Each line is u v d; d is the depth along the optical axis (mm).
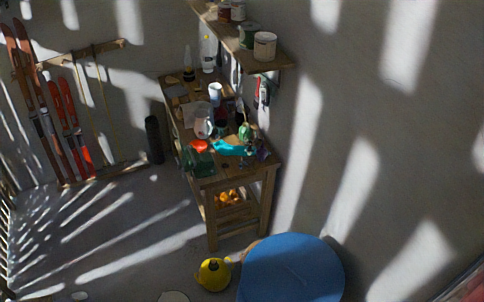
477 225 686
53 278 2145
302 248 1419
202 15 1875
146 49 2382
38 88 2140
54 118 2431
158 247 2434
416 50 784
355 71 1089
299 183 1786
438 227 848
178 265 2331
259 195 2520
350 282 1458
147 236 2501
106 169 2883
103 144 2827
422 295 947
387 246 1130
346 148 1275
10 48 1846
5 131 2274
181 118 2136
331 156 1402
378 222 1164
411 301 1012
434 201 853
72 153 2638
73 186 2814
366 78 1042
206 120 1947
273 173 1997
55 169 2642
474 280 219
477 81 607
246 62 1444
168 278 2248
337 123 1293
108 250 2384
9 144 2372
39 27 1875
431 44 722
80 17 1978
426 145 847
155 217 2635
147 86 2614
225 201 2450
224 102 2326
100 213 2634
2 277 1953
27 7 1727
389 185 1061
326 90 1305
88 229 2510
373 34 937
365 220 1249
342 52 1126
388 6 826
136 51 2359
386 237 1128
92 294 2096
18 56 1915
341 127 1273
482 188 658
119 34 2204
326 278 1306
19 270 2142
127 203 2725
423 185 892
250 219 2395
